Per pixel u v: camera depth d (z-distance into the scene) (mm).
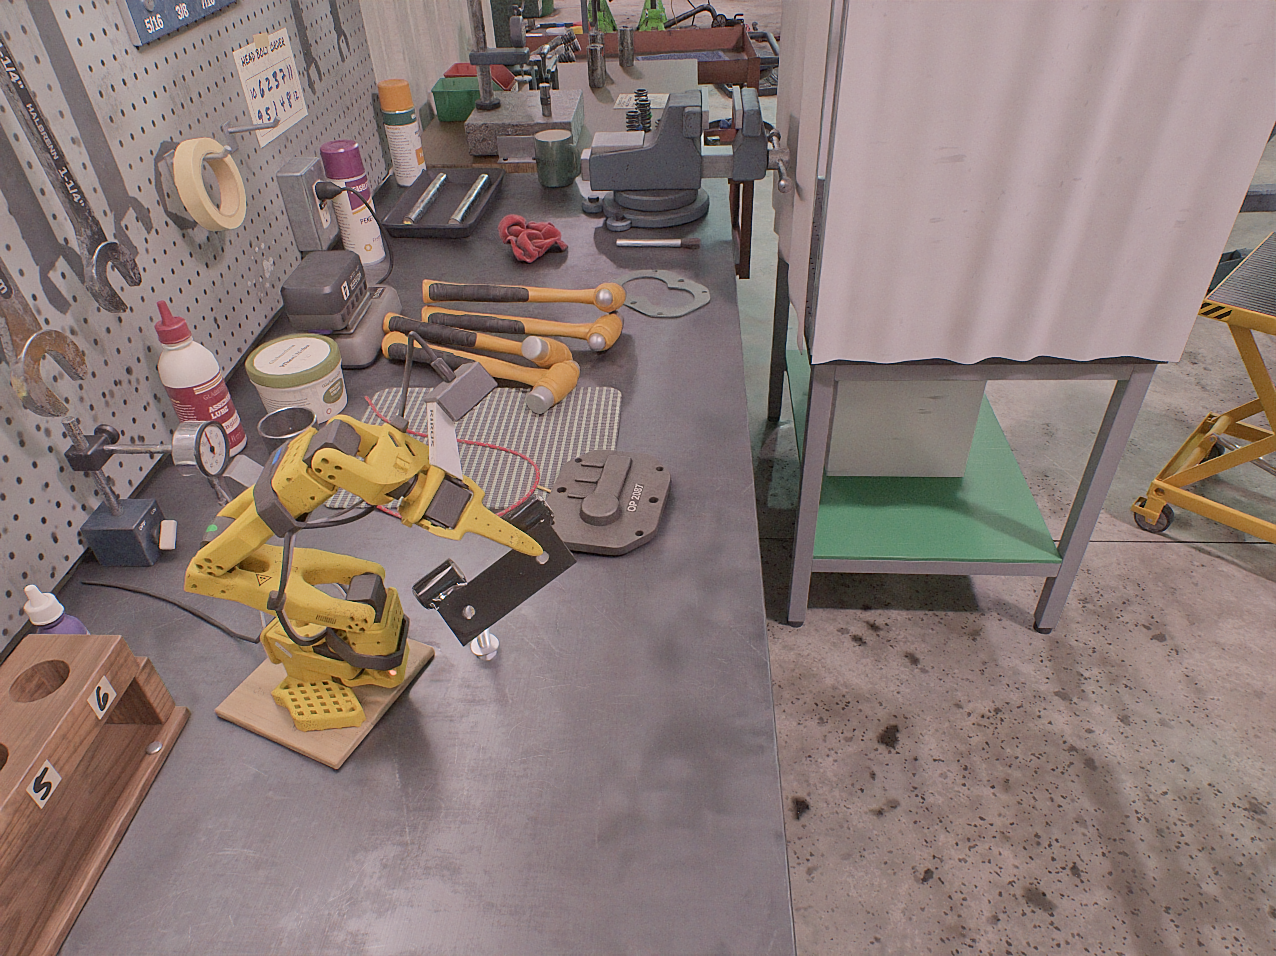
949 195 1363
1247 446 2001
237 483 1000
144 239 1047
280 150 1388
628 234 1618
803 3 1582
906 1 1209
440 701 794
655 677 805
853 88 1269
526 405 1169
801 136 1541
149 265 1056
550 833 689
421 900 652
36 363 804
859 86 1269
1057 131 1307
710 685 796
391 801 717
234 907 655
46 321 891
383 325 1303
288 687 787
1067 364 1563
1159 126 1283
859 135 1314
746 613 863
